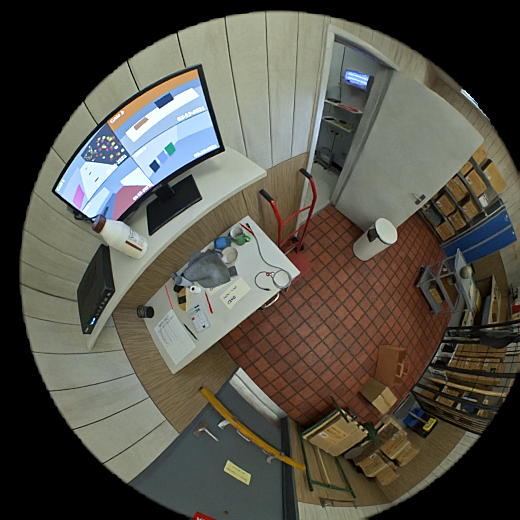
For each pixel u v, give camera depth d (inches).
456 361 37.14
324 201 82.77
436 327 61.72
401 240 76.86
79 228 7.51
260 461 21.24
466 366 27.60
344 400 54.78
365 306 67.14
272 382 58.55
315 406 54.61
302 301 68.23
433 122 12.70
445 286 49.02
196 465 10.21
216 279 31.74
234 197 28.49
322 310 67.08
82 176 3.39
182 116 6.68
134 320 26.08
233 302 30.92
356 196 63.48
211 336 29.12
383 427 42.54
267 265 33.09
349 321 65.50
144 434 8.00
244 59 5.43
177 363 27.04
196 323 29.14
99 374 8.81
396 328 63.53
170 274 31.58
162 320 29.61
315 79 11.55
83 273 10.91
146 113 4.25
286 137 22.55
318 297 68.63
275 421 47.45
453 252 64.37
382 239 51.22
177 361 27.18
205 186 15.06
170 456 8.54
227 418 27.35
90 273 10.44
